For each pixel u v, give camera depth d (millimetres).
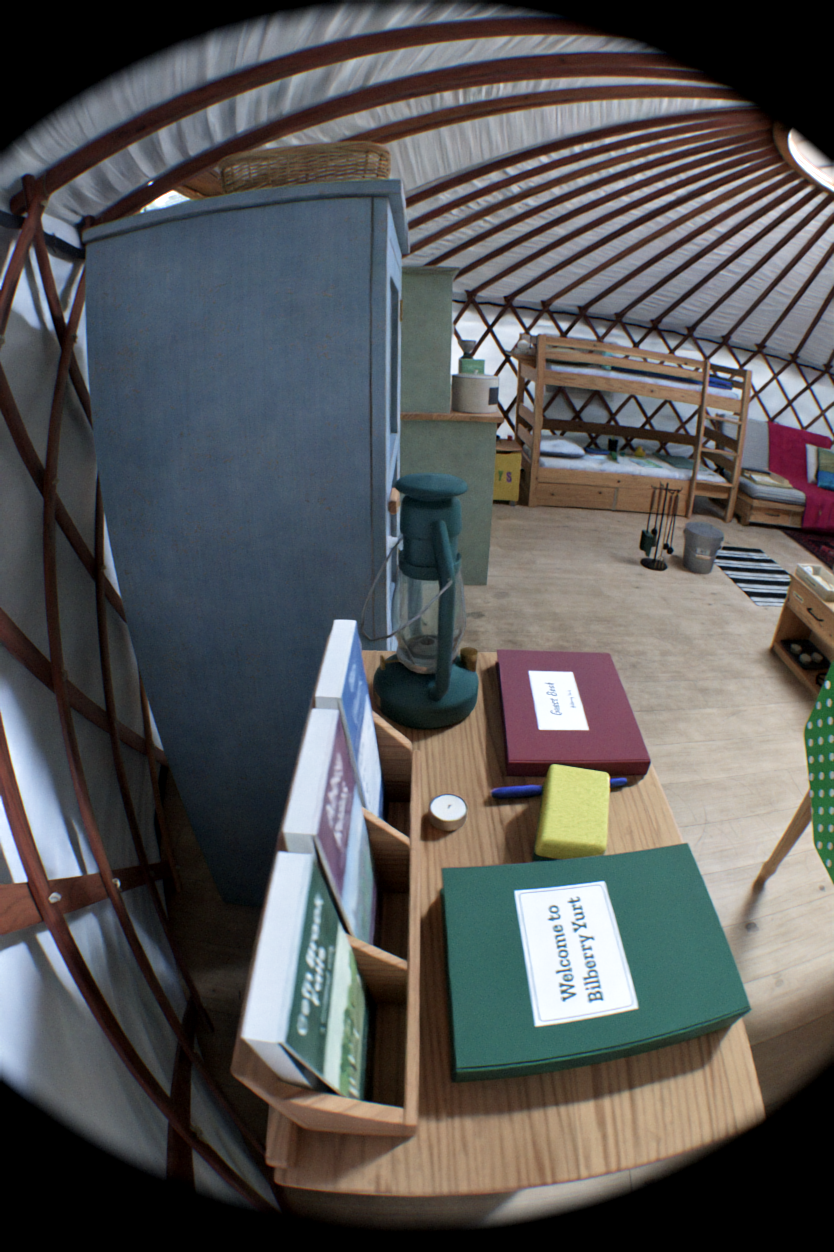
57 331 782
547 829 475
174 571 794
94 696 1049
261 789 1011
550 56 792
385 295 609
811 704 1911
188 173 847
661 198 2443
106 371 644
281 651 858
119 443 697
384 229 565
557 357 3488
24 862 383
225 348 639
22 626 704
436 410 2438
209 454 709
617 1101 262
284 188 521
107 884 659
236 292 603
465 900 414
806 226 2333
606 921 385
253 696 902
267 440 702
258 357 647
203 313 614
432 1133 253
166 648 861
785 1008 837
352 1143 244
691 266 3355
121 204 842
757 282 3321
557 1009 318
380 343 640
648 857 441
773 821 1404
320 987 218
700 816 1469
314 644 851
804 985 877
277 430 695
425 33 541
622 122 1523
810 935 1007
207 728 940
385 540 769
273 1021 166
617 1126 241
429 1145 244
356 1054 257
